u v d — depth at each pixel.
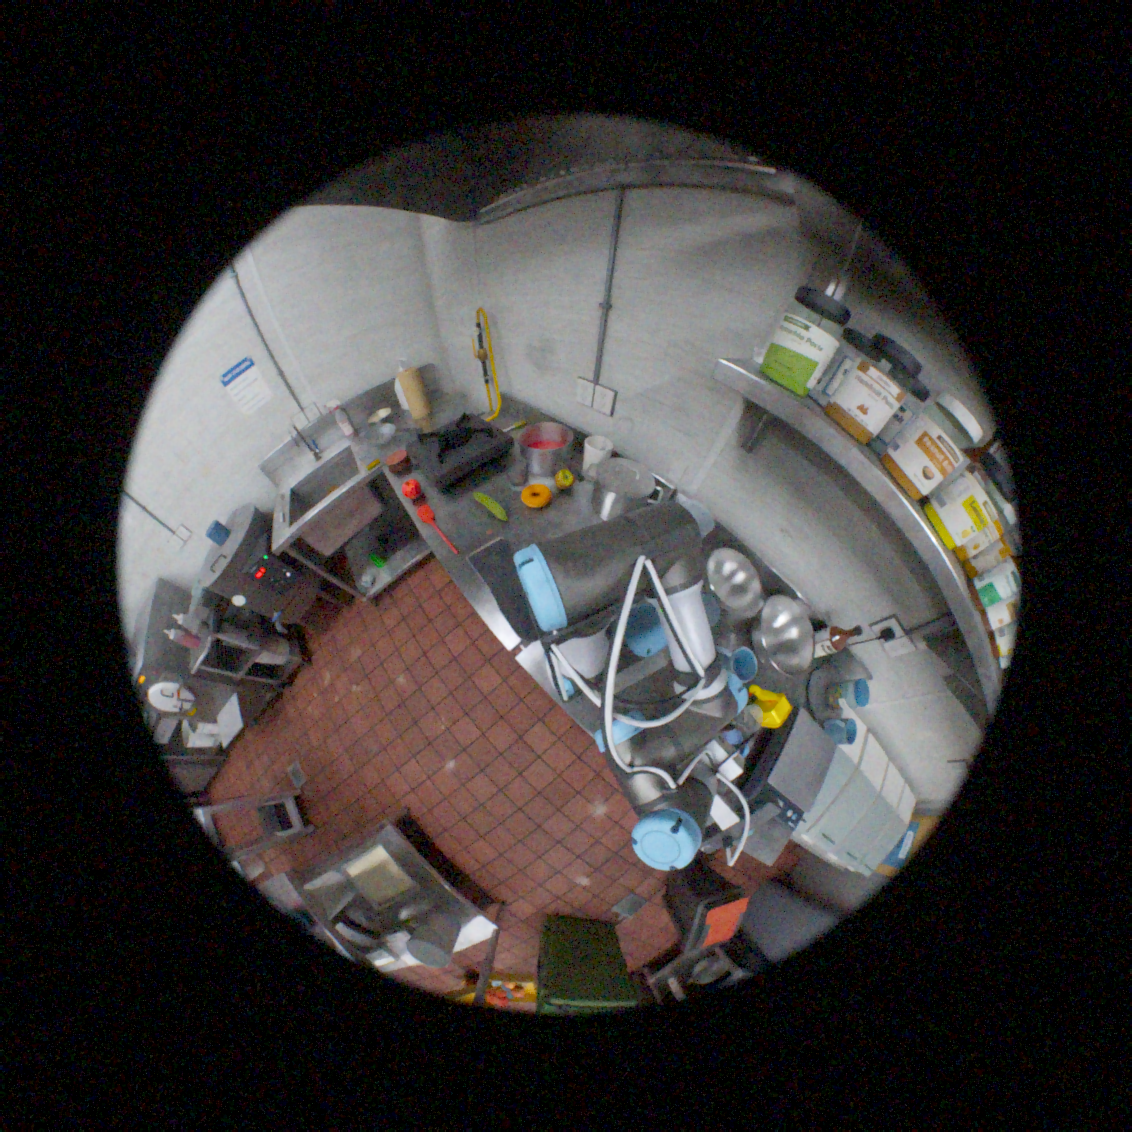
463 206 0.251
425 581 1.556
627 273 0.347
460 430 0.840
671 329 0.405
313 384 0.694
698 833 0.114
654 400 0.587
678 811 0.135
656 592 0.183
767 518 0.546
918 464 0.106
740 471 0.534
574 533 0.193
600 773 1.043
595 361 0.618
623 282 0.373
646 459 0.756
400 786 0.878
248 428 0.513
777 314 0.227
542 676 0.517
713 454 0.564
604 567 0.174
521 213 0.289
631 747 0.188
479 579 0.628
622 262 0.328
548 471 0.824
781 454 0.419
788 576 0.579
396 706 1.127
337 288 0.426
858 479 0.175
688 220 0.169
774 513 0.521
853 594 0.411
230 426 0.415
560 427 0.838
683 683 0.215
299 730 0.877
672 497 0.778
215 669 0.446
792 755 0.342
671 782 0.150
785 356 0.183
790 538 0.517
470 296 0.682
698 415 0.524
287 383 0.567
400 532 1.564
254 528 0.611
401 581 1.540
